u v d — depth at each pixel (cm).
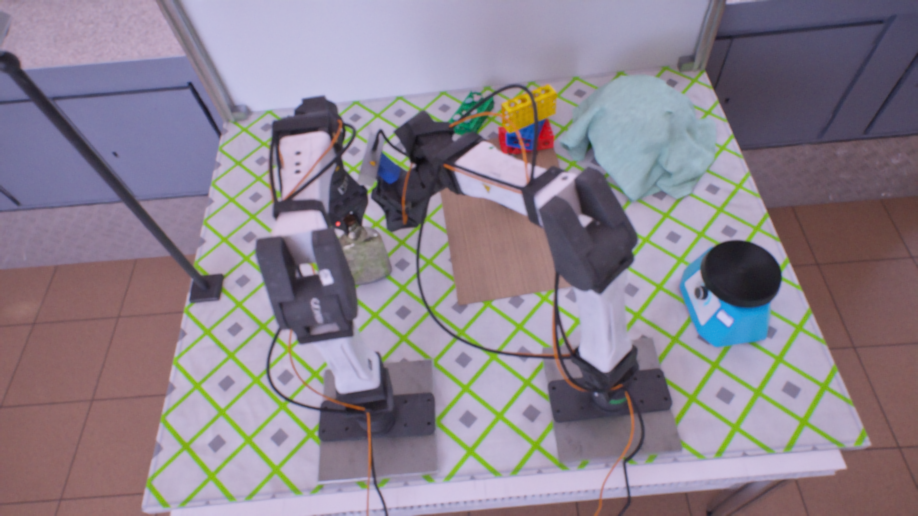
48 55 152.4
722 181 127.6
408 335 113.6
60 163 182.0
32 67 150.1
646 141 120.4
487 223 126.0
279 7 128.0
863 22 153.4
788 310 110.3
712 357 106.5
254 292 121.7
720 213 123.2
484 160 81.4
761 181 202.7
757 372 104.4
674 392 103.6
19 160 180.3
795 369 104.2
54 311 215.6
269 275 68.5
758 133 183.3
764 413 100.5
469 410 104.7
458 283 118.5
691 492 166.0
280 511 98.4
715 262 102.8
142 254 223.6
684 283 112.2
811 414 99.9
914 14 150.7
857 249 203.5
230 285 123.1
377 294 119.1
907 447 168.3
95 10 161.7
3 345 209.5
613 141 123.6
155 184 191.5
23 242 214.4
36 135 172.2
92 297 217.6
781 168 197.5
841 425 98.6
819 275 199.3
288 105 150.3
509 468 98.9
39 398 197.4
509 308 115.0
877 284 195.9
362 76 144.4
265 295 121.1
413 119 89.5
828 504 161.9
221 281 122.8
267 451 103.7
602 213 72.3
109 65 150.2
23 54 153.3
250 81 143.5
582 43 140.9
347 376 86.3
